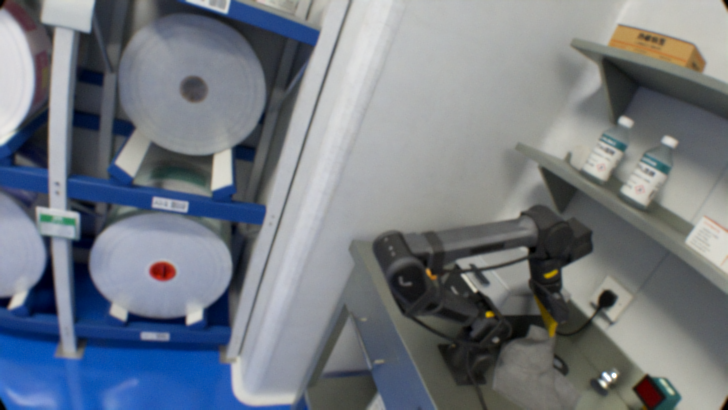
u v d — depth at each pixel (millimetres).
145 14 1202
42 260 1052
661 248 814
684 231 761
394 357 770
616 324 882
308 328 1243
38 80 845
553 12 904
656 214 827
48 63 889
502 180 1169
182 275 1241
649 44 741
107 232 1067
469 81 936
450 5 812
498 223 579
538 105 1054
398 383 741
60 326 1120
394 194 1054
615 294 862
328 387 1283
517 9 868
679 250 598
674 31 829
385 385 782
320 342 1187
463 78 925
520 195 1220
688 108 791
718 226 579
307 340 1275
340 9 911
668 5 843
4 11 693
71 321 1125
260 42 1389
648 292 824
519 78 981
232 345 1431
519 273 859
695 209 754
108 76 1218
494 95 984
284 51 1386
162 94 1123
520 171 1175
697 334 701
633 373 800
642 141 893
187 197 1055
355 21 873
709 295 695
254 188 1652
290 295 1131
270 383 1344
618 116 944
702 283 715
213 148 1273
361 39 822
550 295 620
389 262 513
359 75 843
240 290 1705
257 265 1259
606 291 872
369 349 868
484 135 1047
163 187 1236
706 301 699
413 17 801
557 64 997
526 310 821
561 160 1036
